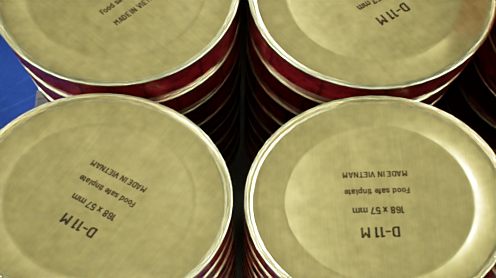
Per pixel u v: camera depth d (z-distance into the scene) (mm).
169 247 638
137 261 635
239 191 1110
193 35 684
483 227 643
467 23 688
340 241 640
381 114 667
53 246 637
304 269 634
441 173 654
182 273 633
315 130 663
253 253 689
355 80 674
